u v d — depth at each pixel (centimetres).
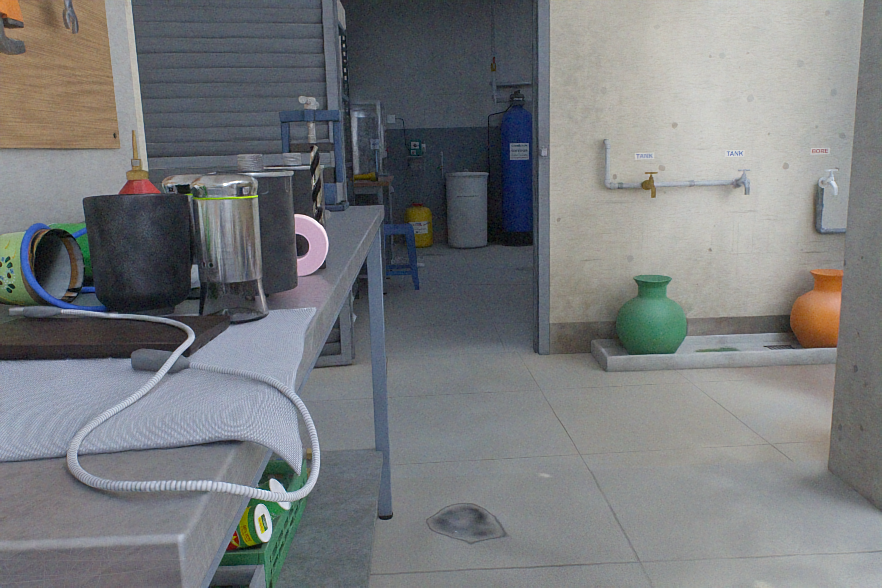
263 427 36.7
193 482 29.7
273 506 131.4
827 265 340.9
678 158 328.9
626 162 328.4
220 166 306.9
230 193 56.6
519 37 724.6
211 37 300.0
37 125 138.3
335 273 82.6
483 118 738.0
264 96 308.8
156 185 302.8
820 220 332.5
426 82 729.4
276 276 67.0
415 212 720.4
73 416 38.9
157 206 58.8
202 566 28.4
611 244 335.1
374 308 183.6
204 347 52.1
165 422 37.3
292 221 68.5
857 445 201.3
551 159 326.9
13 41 121.0
